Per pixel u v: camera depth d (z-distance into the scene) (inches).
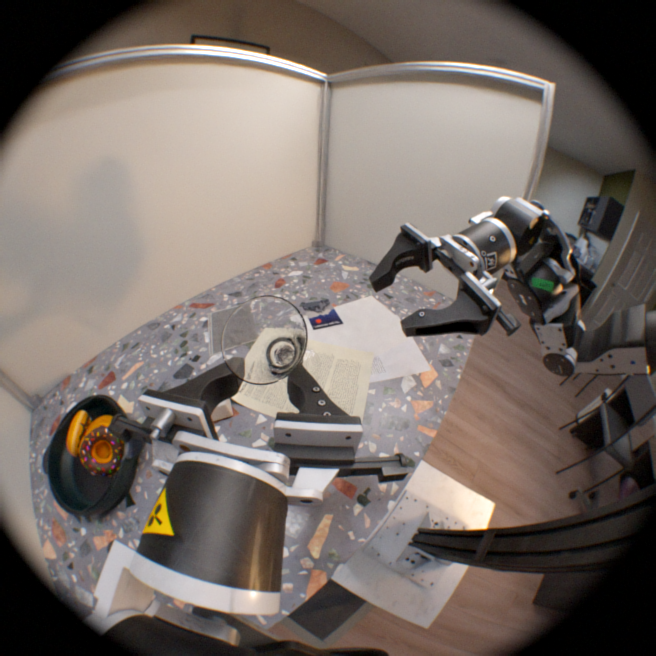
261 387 16.60
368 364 18.51
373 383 17.33
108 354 17.41
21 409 7.44
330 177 30.29
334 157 27.56
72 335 13.68
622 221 32.15
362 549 14.65
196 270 24.31
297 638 11.04
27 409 8.47
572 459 28.52
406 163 21.65
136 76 5.70
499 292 93.95
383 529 15.97
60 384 13.00
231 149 18.63
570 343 6.46
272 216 28.98
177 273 22.38
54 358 12.09
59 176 6.35
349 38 30.67
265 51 24.41
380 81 15.63
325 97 20.44
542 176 81.34
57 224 8.43
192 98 11.39
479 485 31.37
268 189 25.81
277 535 2.14
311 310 24.18
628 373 3.39
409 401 16.03
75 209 9.39
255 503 2.26
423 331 7.01
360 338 21.11
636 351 2.76
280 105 18.45
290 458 3.52
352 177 27.92
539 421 40.05
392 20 19.21
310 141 25.34
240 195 23.35
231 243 26.36
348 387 16.95
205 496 2.00
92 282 14.08
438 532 12.03
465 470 34.50
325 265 32.86
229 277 28.96
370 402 16.00
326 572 7.20
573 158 53.53
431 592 9.74
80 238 11.15
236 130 17.39
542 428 38.25
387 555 13.71
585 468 24.71
